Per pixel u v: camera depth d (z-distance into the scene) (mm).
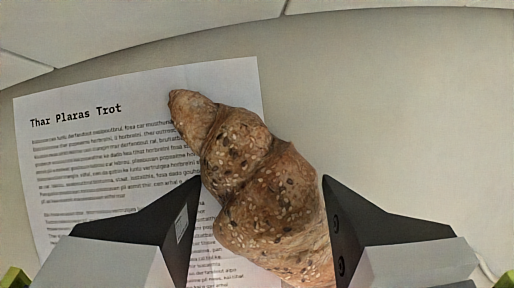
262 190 122
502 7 162
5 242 161
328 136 168
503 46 171
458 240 72
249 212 122
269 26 163
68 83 159
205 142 133
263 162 126
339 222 103
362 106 168
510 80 172
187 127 136
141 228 88
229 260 169
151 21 128
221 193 133
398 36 166
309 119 167
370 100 168
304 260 129
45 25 99
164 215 97
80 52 140
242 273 169
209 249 168
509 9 170
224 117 133
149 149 163
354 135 168
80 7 96
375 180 170
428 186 173
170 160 164
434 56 168
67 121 160
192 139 138
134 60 160
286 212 121
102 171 162
